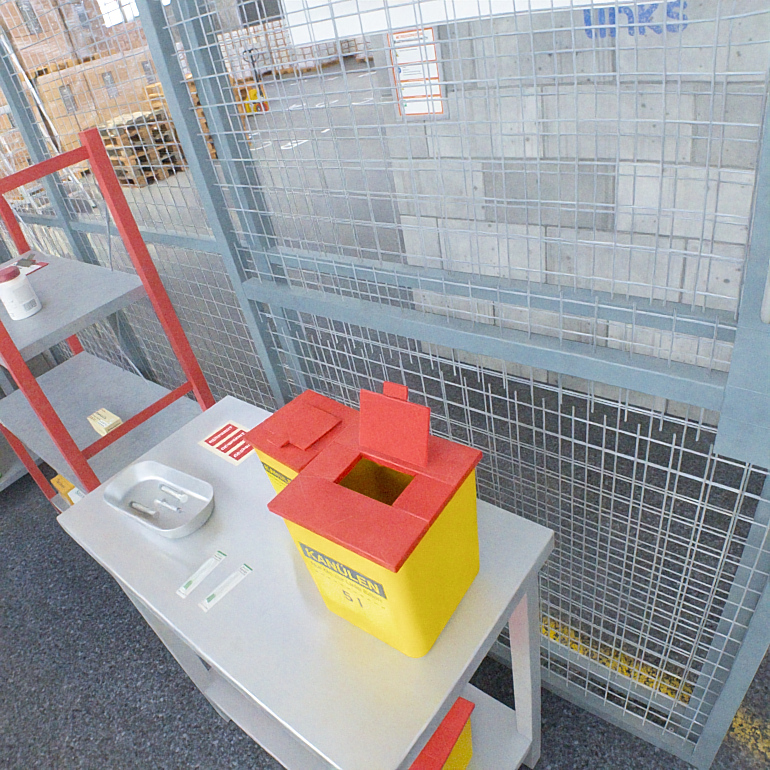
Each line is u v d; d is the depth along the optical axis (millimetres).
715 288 1863
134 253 1408
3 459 2573
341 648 762
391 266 1051
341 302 1105
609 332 2211
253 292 1269
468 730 1109
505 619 780
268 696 725
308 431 871
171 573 924
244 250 1303
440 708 680
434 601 702
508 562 823
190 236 1437
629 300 796
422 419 671
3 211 1911
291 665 755
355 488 827
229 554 934
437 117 2149
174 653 1334
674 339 2058
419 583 651
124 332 2114
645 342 2139
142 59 9732
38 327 1375
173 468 1083
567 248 2126
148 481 1123
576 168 682
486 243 2339
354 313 1082
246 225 1227
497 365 2680
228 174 1168
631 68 1649
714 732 1099
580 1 642
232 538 962
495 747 1211
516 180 2103
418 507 644
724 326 677
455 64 1998
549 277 2242
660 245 1903
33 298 1447
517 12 673
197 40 1008
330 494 687
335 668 740
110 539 1014
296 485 712
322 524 650
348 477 808
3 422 1922
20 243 1986
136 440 1681
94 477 1469
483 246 2357
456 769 1112
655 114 1683
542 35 1757
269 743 1305
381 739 656
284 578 874
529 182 2075
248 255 1304
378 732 664
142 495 1092
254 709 1381
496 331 909
